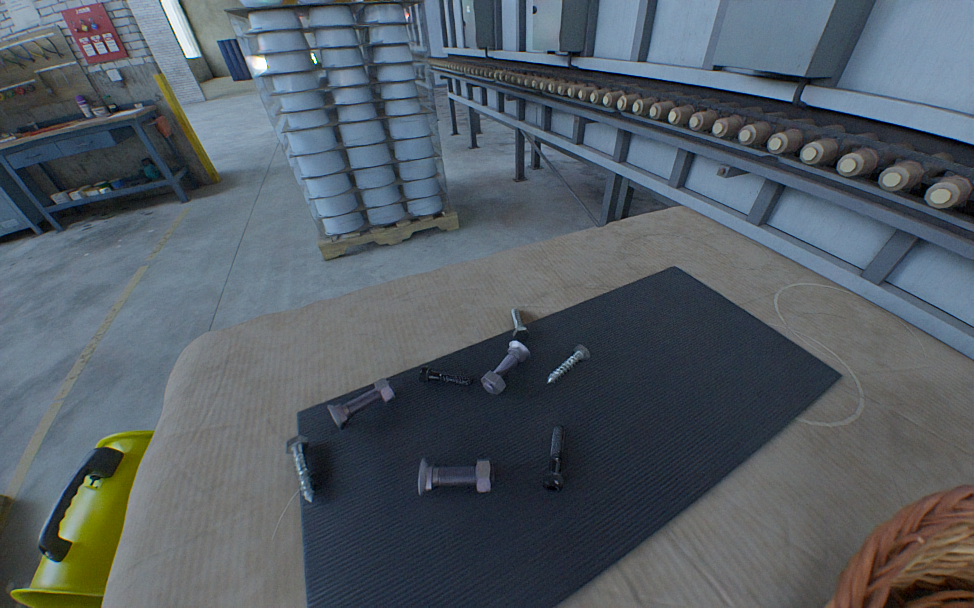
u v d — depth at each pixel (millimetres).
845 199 822
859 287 1050
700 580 203
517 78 2082
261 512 236
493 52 2876
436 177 2287
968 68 708
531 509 237
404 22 1629
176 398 318
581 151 2205
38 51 2220
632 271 471
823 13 793
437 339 374
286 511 237
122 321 1730
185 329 1677
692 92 1439
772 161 977
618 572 208
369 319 401
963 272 840
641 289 435
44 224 2851
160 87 2798
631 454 267
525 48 2512
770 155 1178
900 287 989
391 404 306
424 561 212
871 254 1038
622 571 208
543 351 355
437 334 380
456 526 229
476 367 339
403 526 229
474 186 3140
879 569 132
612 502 239
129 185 2954
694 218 599
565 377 328
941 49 742
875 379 318
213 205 2972
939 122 763
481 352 355
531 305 417
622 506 237
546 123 2515
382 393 293
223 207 2925
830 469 252
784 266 477
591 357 347
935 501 148
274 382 329
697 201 1530
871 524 220
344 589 200
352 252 2247
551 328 381
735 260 490
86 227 2732
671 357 345
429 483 234
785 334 370
